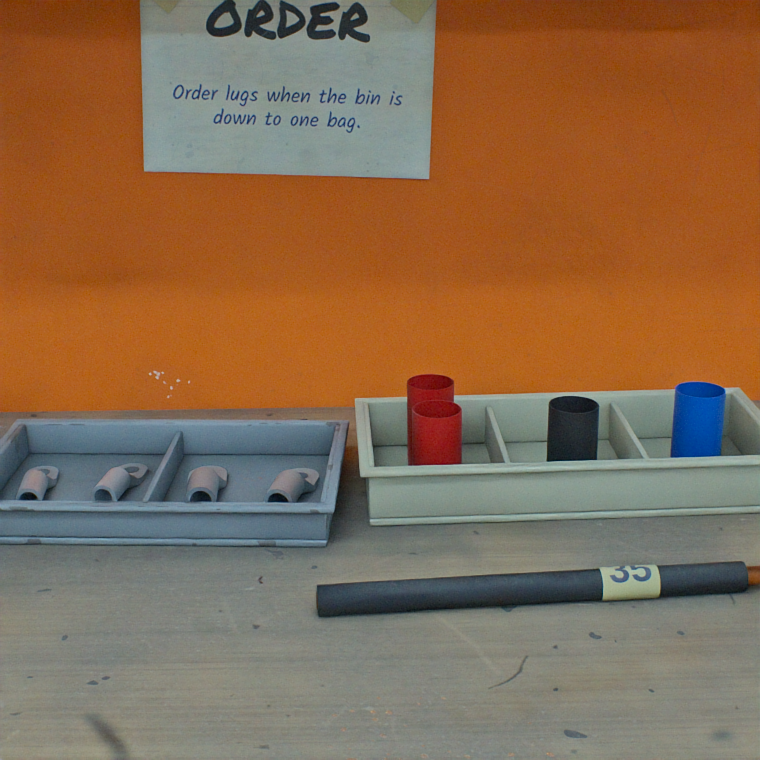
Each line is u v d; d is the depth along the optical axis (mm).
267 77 702
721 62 702
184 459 672
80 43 695
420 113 709
